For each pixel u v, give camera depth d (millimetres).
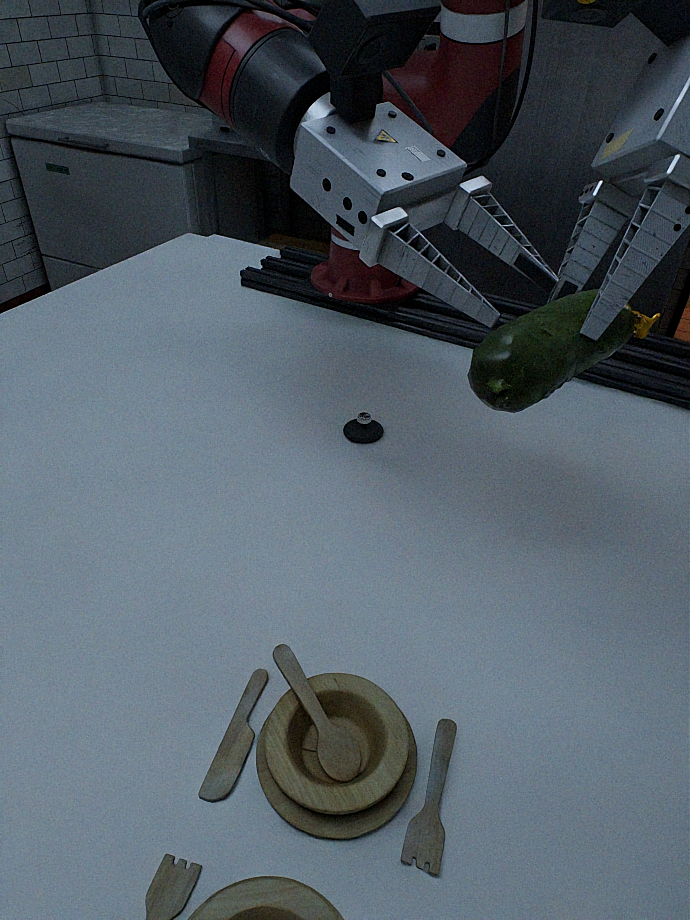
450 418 924
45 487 784
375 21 361
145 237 2573
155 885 450
